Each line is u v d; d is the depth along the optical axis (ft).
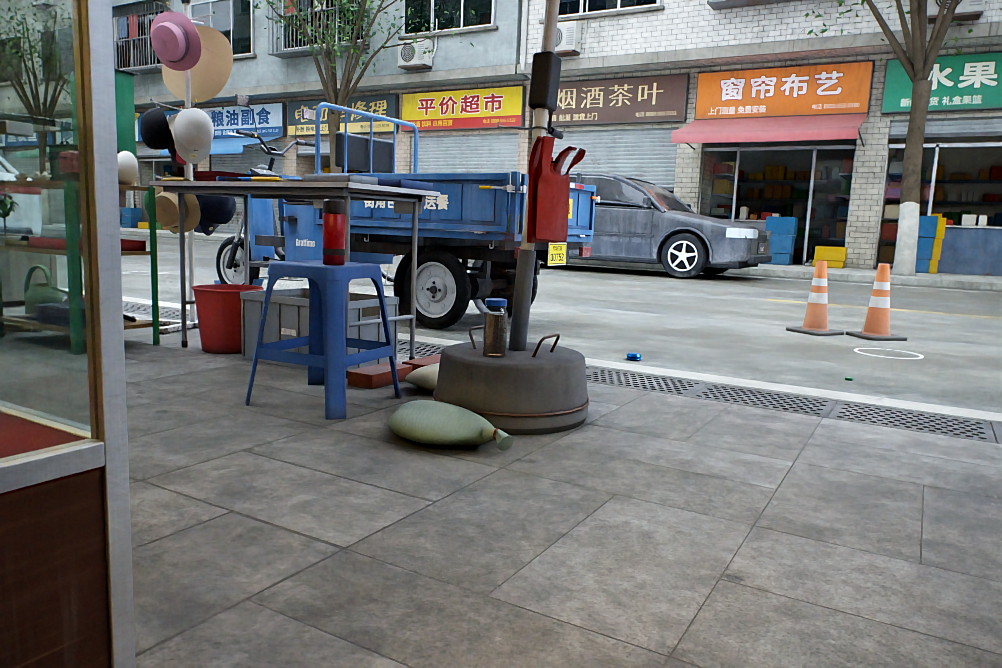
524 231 7.501
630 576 4.123
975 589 4.135
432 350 11.328
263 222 16.883
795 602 3.904
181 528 4.518
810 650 3.453
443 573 4.071
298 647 3.310
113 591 2.189
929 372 11.151
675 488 5.588
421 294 13.746
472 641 3.413
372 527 4.645
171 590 3.766
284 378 8.897
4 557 1.923
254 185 9.162
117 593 2.201
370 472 5.670
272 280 7.417
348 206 8.734
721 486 5.674
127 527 2.206
